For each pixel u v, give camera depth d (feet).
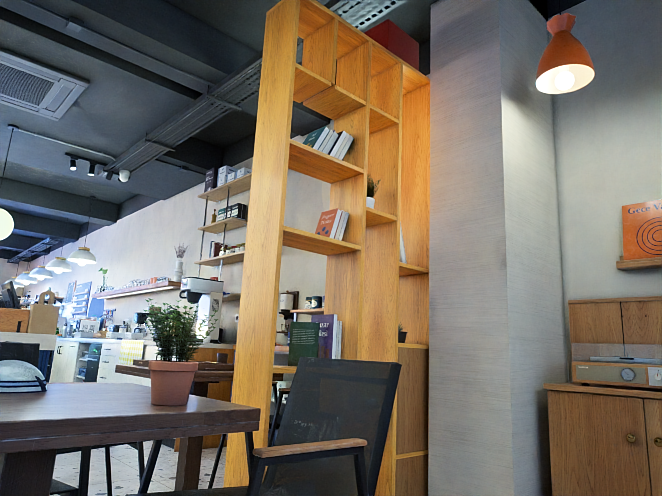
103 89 13.103
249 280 6.572
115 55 11.526
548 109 9.120
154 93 13.181
